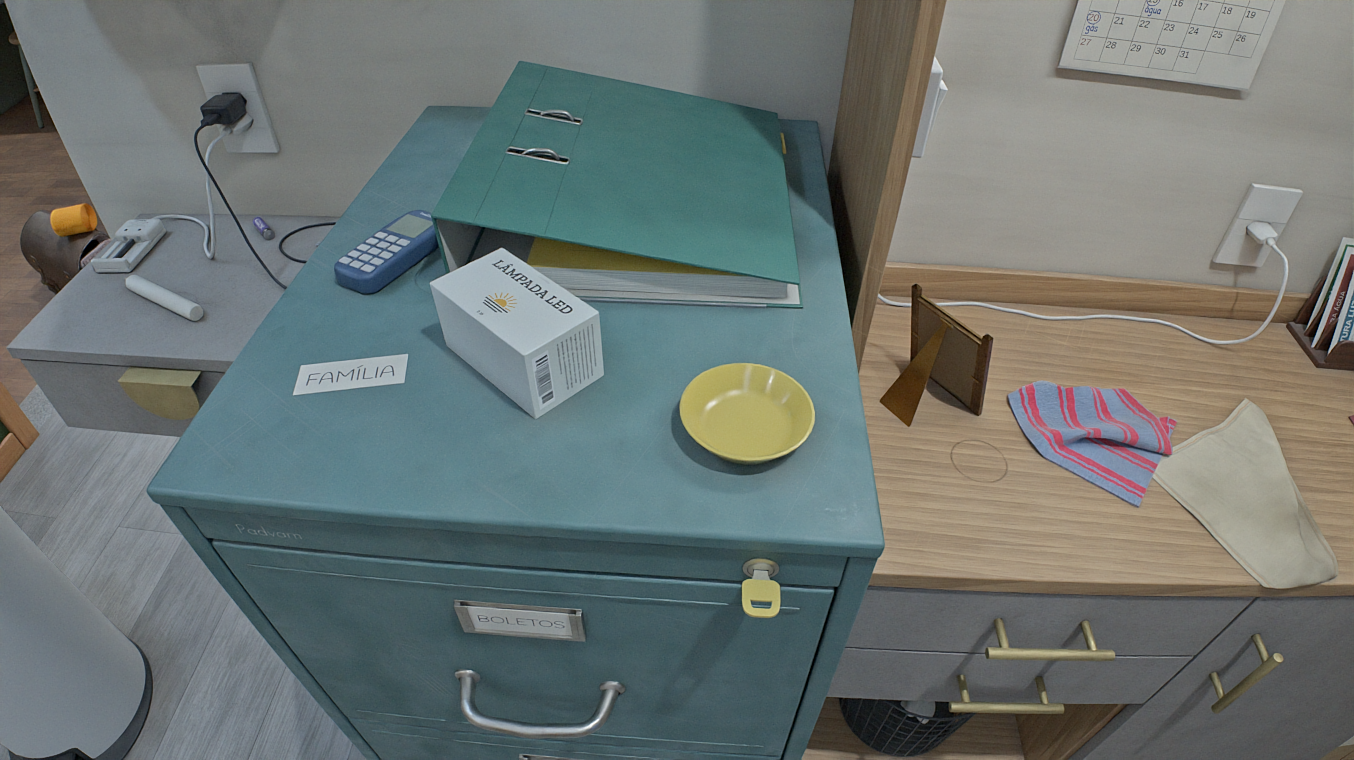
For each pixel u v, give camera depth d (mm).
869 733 1237
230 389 507
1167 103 815
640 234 575
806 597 474
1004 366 918
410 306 579
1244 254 935
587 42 818
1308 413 867
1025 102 832
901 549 717
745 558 448
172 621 1444
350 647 573
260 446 469
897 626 772
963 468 795
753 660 540
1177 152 856
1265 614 732
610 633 523
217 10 802
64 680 1111
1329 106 792
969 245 971
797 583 464
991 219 941
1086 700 886
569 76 763
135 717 1275
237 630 1440
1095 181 893
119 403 844
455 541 455
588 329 486
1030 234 953
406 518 436
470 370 527
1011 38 783
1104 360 931
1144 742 984
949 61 807
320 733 1300
